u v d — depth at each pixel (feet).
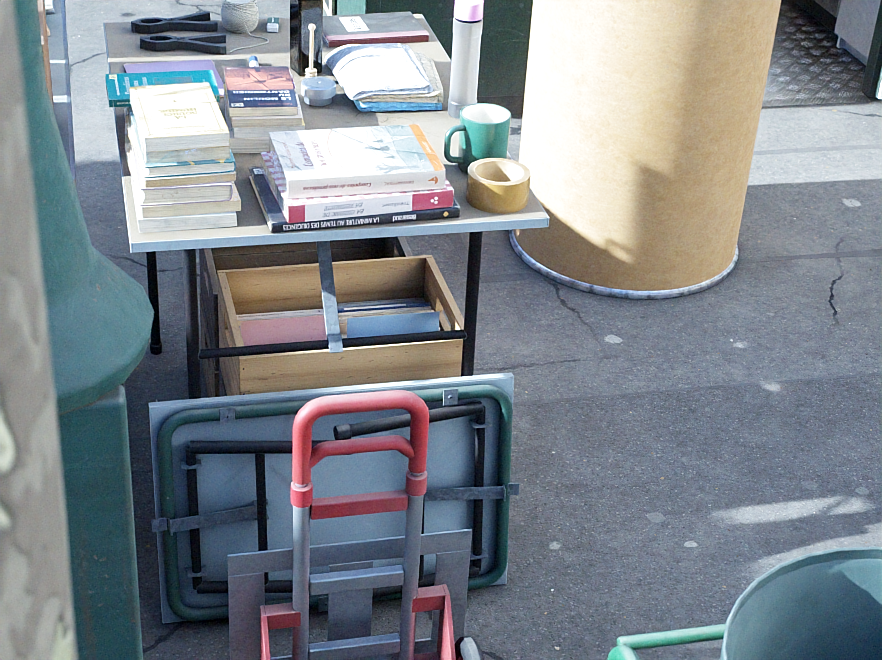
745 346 11.071
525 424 10.066
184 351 10.616
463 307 11.341
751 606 5.086
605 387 10.503
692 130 10.905
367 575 7.433
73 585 5.505
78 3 16.493
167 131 7.006
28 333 2.098
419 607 7.606
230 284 8.891
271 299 9.013
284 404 7.862
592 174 11.169
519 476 9.568
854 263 12.269
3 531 2.122
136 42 9.219
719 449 9.937
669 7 10.386
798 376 10.757
